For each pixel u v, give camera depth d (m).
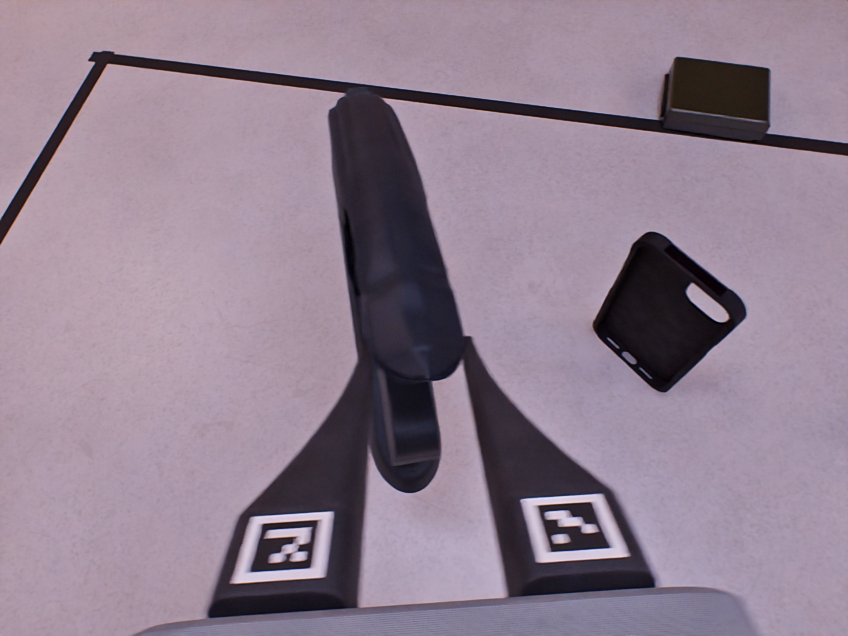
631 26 0.644
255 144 0.604
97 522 0.456
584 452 0.457
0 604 0.435
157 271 0.547
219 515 0.453
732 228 0.532
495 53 0.639
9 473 0.476
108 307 0.534
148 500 0.460
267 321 0.519
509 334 0.501
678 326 0.406
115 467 0.473
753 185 0.550
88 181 0.597
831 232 0.525
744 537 0.426
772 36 0.626
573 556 0.111
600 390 0.477
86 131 0.625
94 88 0.651
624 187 0.557
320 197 0.572
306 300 0.526
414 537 0.438
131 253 0.557
